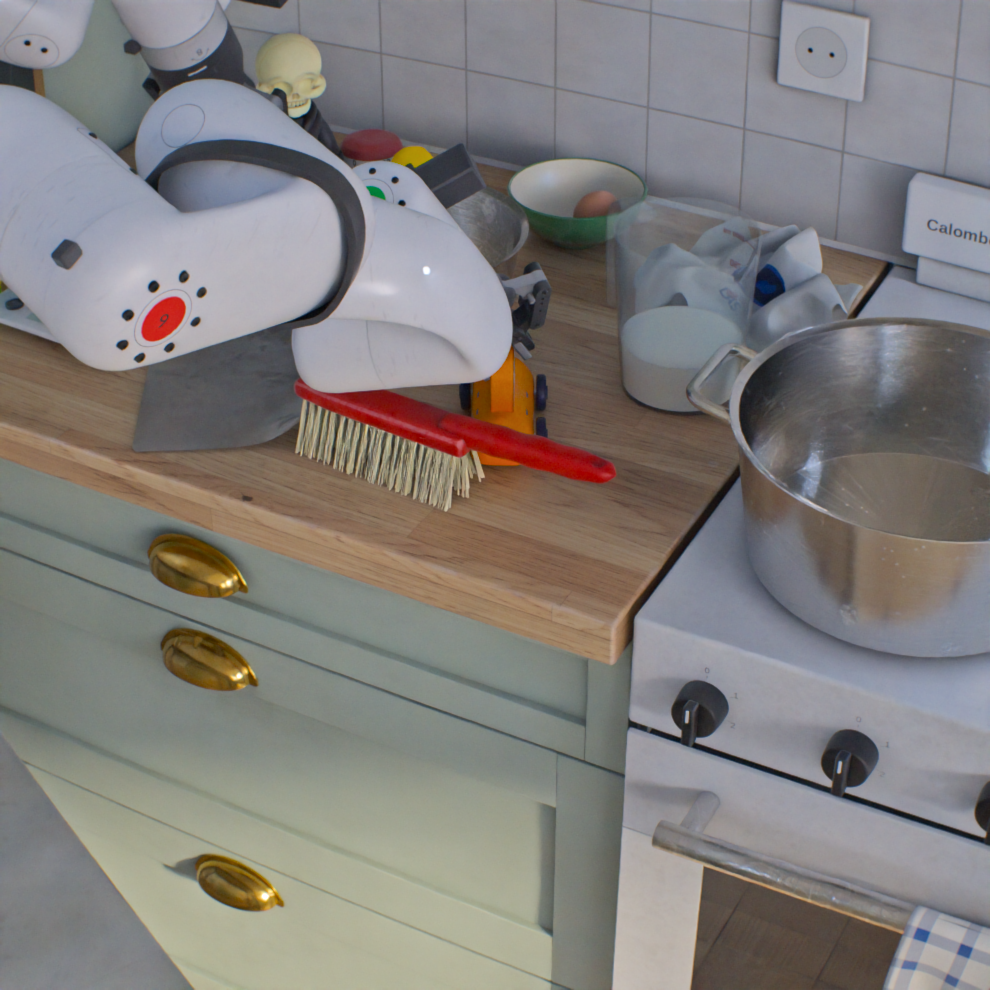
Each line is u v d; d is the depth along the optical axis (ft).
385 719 5.268
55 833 4.097
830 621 4.350
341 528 4.793
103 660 5.814
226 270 3.013
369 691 5.238
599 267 5.860
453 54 6.287
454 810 5.376
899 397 4.888
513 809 5.252
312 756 5.557
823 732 4.407
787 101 5.789
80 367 5.423
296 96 5.762
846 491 4.827
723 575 4.629
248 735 5.654
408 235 3.739
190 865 6.144
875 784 4.414
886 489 4.833
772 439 4.776
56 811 4.152
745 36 5.737
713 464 5.007
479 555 4.700
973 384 4.815
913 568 4.128
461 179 4.512
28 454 5.207
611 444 5.083
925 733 4.260
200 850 6.067
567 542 4.740
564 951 5.442
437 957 5.756
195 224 2.947
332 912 5.894
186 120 3.239
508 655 4.938
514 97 6.265
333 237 3.175
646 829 4.841
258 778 5.745
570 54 6.073
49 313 2.938
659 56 5.921
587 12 5.958
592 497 4.892
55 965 3.787
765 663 4.383
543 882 5.360
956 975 4.291
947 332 4.781
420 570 4.696
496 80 6.263
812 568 4.288
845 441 4.931
